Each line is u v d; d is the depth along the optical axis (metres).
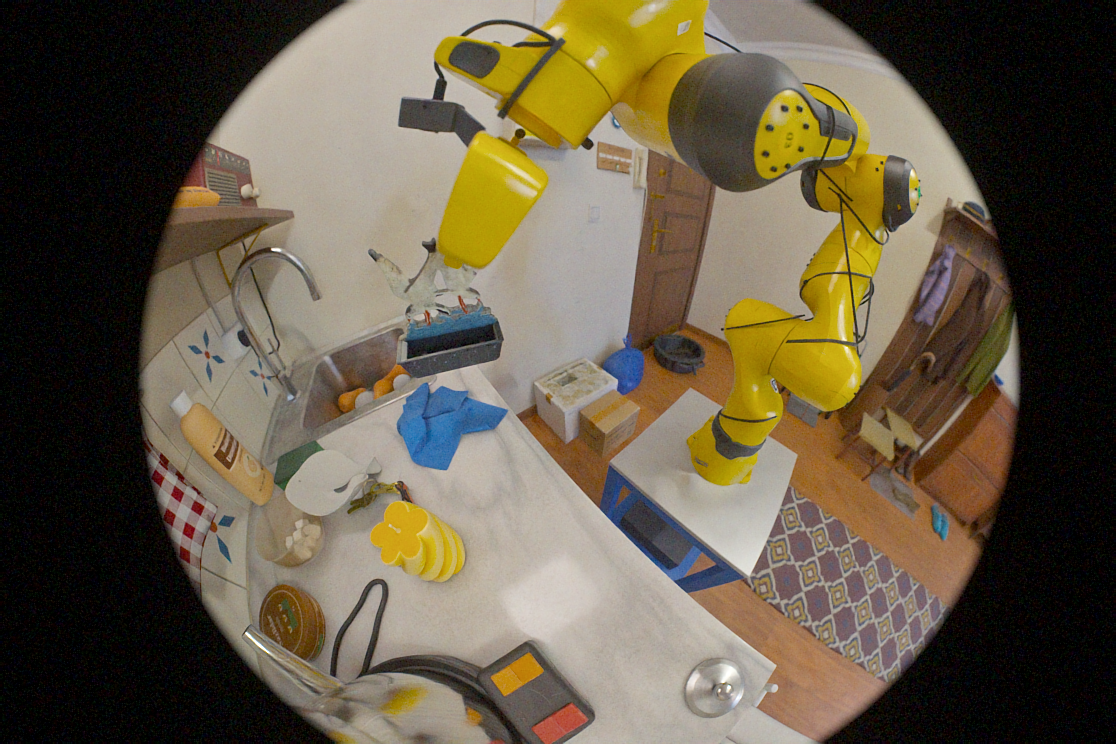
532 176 0.116
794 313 1.669
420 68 0.366
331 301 0.594
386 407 0.427
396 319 0.752
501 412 0.431
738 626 0.642
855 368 0.226
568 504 0.306
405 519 0.185
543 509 0.299
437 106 0.102
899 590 0.448
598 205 1.105
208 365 0.183
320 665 0.088
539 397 1.450
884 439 0.971
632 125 0.158
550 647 0.172
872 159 0.147
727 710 0.097
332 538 0.220
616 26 0.070
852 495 1.003
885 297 1.028
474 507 0.294
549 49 0.077
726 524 0.419
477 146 0.094
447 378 0.504
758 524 0.409
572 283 1.282
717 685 0.117
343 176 0.437
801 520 0.961
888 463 1.109
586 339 1.598
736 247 1.834
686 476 0.515
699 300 2.356
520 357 1.303
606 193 1.103
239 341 0.272
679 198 1.480
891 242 0.850
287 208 0.364
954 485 0.563
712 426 0.489
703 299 2.316
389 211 0.592
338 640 0.121
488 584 0.220
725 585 0.793
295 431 0.346
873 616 0.431
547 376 1.476
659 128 0.131
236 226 0.169
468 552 0.247
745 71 0.063
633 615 0.199
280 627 0.086
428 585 0.208
